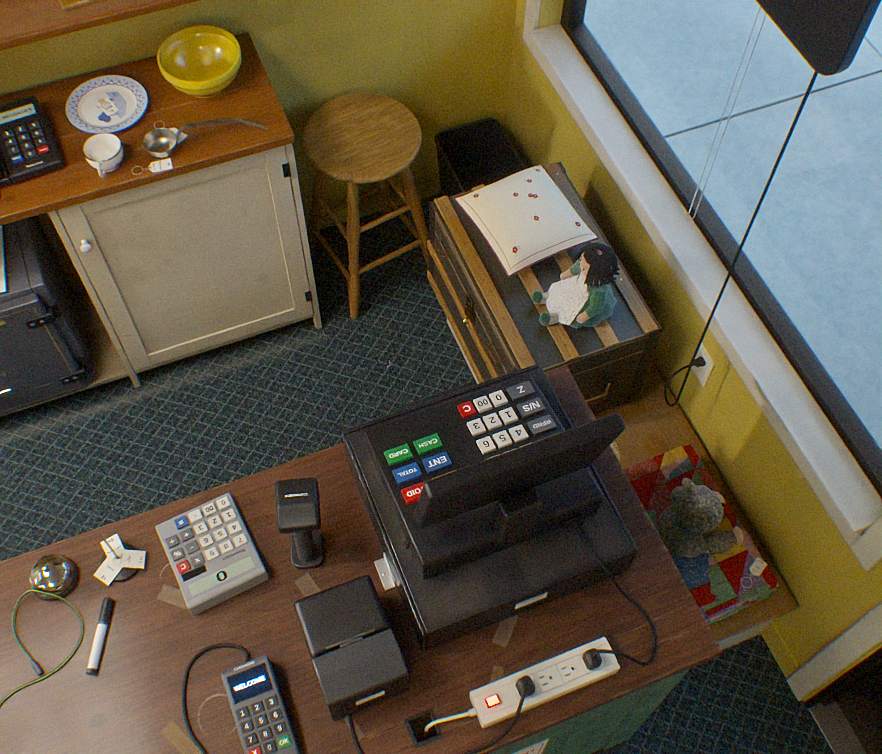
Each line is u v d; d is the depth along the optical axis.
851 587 2.277
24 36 2.187
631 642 1.824
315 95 3.001
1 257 2.693
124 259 2.685
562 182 2.731
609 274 2.356
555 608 1.855
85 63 2.611
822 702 2.688
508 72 3.232
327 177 3.314
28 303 2.647
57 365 2.901
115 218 2.550
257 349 3.249
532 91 3.112
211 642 1.817
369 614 1.724
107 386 3.175
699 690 2.710
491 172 3.446
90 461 3.041
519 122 3.303
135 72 2.623
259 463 3.043
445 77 3.144
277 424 3.111
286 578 1.880
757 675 2.732
